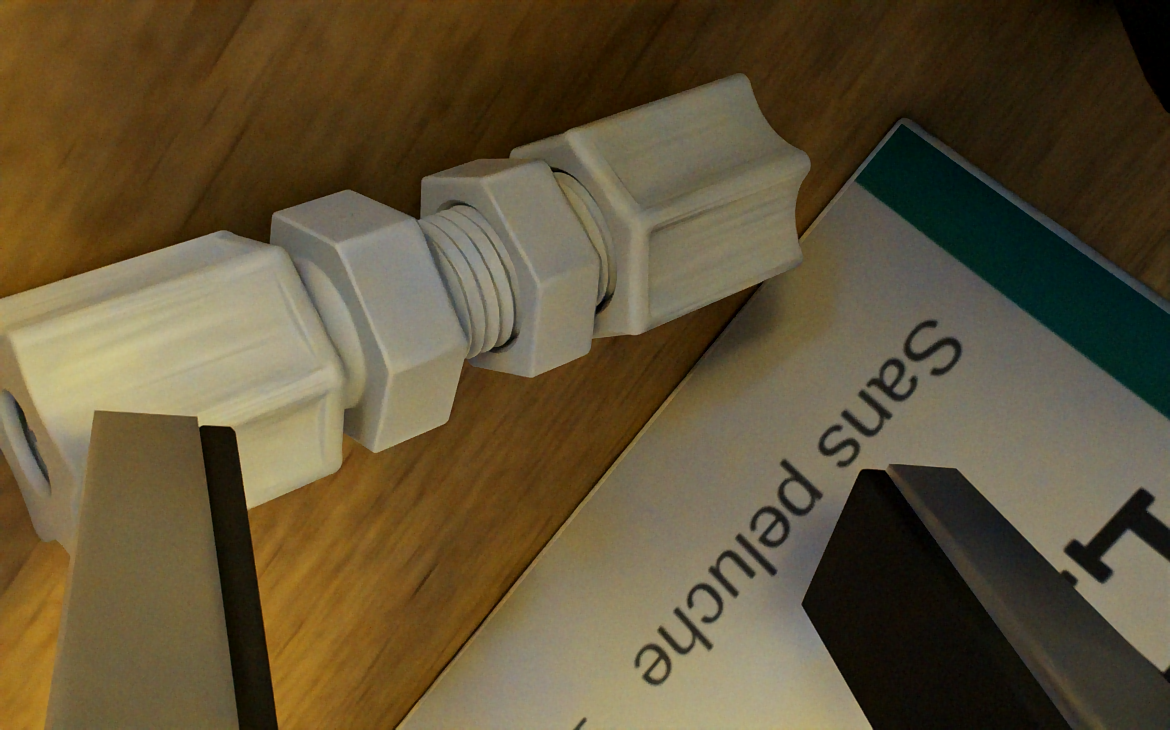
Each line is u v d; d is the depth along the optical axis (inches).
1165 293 9.88
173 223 4.17
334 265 4.05
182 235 4.22
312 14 4.02
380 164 4.53
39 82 3.65
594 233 4.53
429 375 4.13
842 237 6.30
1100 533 5.55
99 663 2.46
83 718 2.35
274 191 4.33
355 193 4.35
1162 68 6.31
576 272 4.32
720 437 6.37
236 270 3.88
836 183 6.34
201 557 2.75
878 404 6.06
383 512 5.72
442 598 6.42
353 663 6.28
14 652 4.89
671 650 6.27
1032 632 3.26
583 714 6.40
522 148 4.77
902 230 6.18
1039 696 3.15
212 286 3.84
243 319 3.89
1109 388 5.65
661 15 4.93
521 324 4.41
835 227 6.32
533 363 4.44
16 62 3.58
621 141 4.59
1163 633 5.38
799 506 6.13
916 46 6.06
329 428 4.02
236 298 3.88
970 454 5.84
